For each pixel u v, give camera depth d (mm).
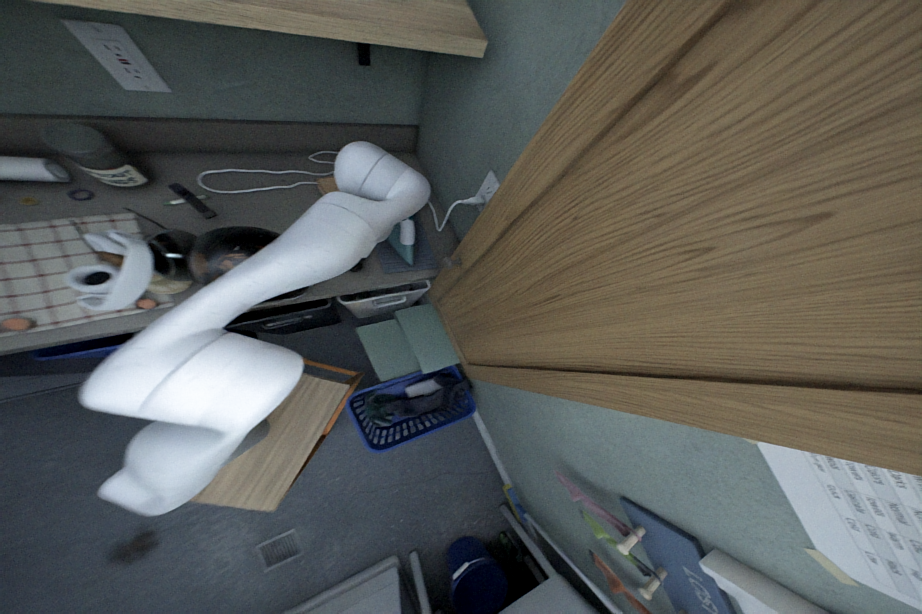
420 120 752
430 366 1112
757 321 174
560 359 381
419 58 596
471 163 619
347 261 266
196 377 180
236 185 672
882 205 120
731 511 392
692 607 527
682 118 167
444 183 775
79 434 1116
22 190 549
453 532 1435
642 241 217
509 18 392
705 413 220
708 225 176
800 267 148
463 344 765
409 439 1234
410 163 835
